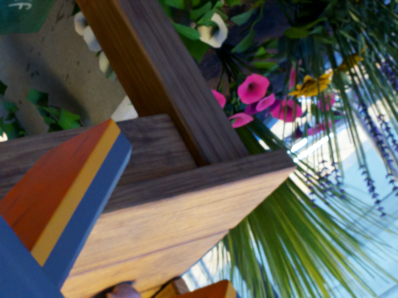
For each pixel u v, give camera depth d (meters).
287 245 1.193
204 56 1.231
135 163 0.662
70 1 1.316
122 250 0.672
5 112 1.528
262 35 1.258
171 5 1.099
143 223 0.636
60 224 0.139
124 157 0.168
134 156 0.666
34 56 1.423
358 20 1.038
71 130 0.654
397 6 1.131
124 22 0.747
